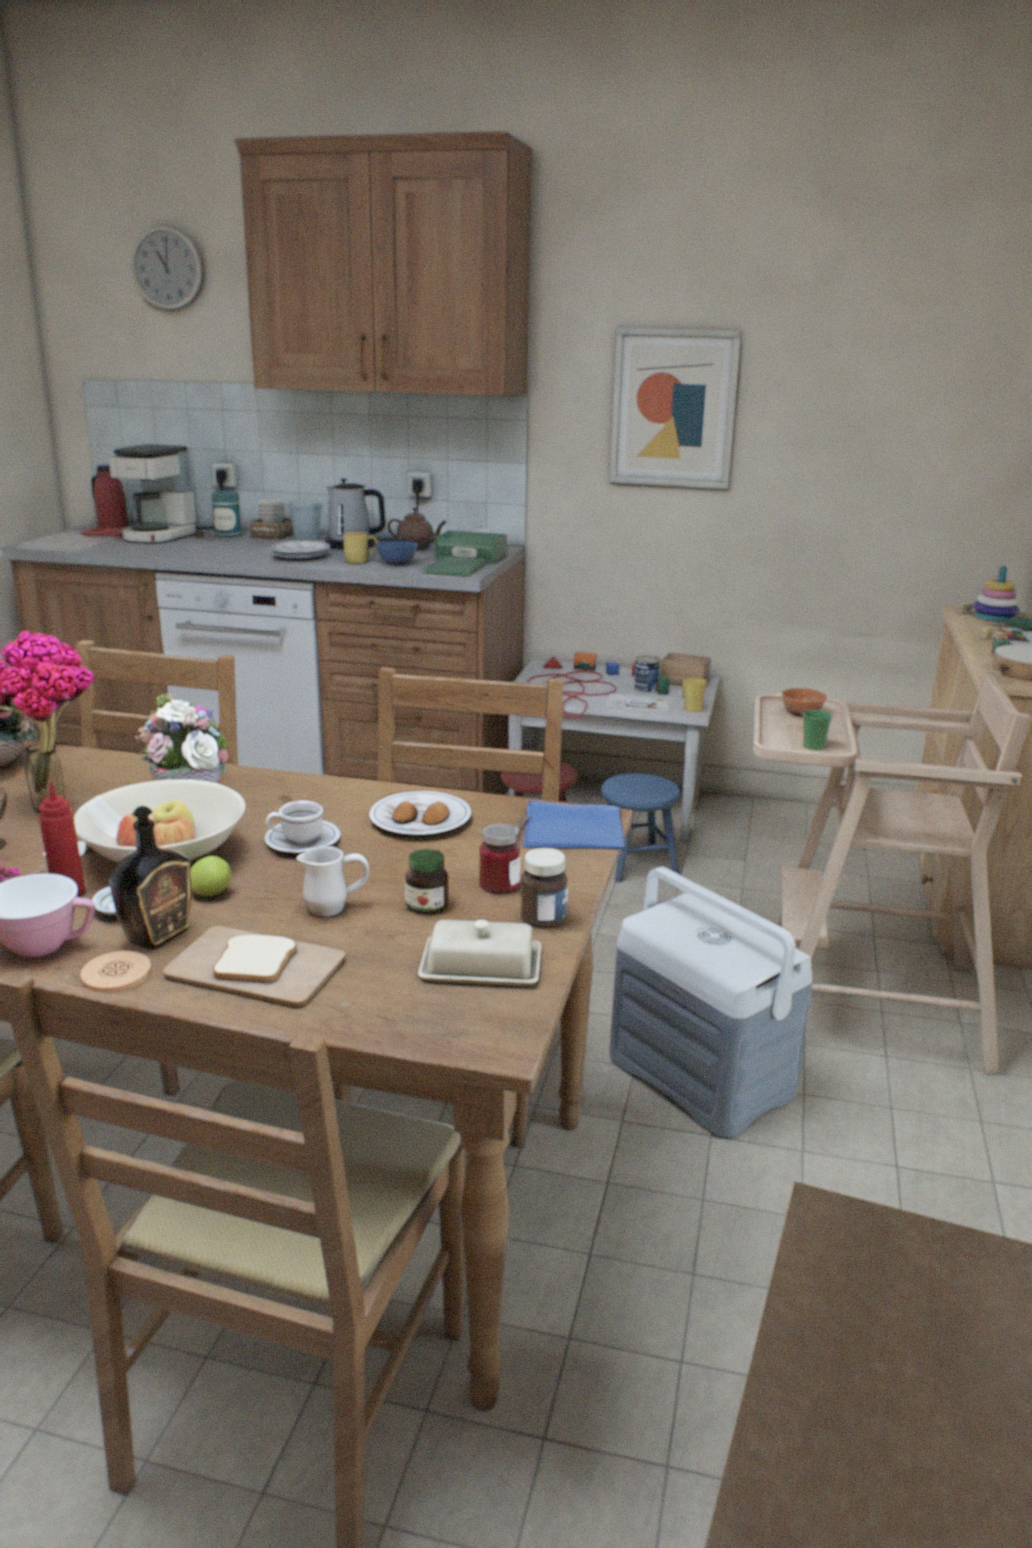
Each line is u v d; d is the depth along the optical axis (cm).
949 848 255.4
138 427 425.2
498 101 353.3
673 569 398.2
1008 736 242.5
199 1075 261.0
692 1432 177.8
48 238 405.6
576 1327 196.8
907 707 282.5
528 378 384.7
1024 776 291.3
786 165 341.2
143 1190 143.1
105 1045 130.7
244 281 394.9
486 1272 166.9
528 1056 147.9
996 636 318.1
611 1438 176.7
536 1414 180.5
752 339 362.9
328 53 359.5
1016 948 310.2
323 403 404.5
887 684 395.6
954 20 316.3
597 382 379.8
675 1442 176.1
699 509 388.0
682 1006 243.8
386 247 347.5
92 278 407.5
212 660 256.4
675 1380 187.0
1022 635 324.6
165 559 375.6
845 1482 124.7
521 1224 219.7
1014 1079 265.1
